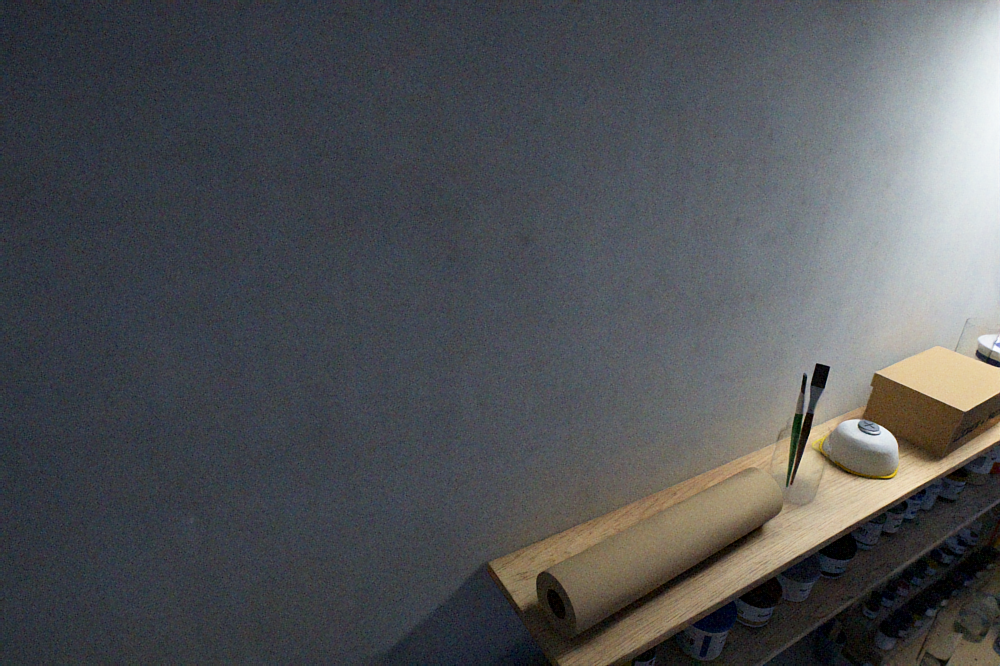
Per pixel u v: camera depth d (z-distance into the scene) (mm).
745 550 835
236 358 516
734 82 687
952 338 1326
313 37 449
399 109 504
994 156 1088
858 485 979
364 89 483
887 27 789
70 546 505
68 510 492
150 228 443
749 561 817
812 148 808
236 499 569
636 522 876
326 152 487
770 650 1032
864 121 844
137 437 498
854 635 1510
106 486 501
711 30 640
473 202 575
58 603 519
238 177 460
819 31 726
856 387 1170
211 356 504
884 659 1461
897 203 978
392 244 549
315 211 501
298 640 680
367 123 495
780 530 875
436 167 541
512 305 649
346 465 619
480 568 796
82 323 444
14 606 500
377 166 513
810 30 717
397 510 680
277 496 591
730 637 1052
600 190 649
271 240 492
